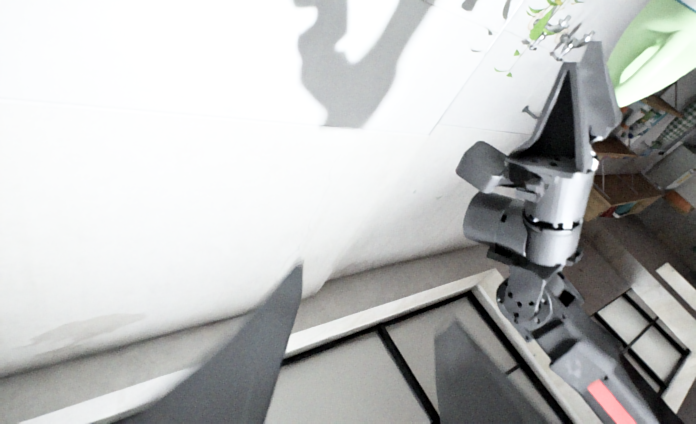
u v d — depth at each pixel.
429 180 1.770
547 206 0.373
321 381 2.086
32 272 0.942
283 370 2.033
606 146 2.314
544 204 0.374
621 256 3.932
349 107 1.033
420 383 2.367
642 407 0.375
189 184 0.973
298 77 0.877
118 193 0.887
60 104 0.672
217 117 0.852
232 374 0.059
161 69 0.712
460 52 1.081
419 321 2.722
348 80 0.957
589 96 0.361
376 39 0.902
